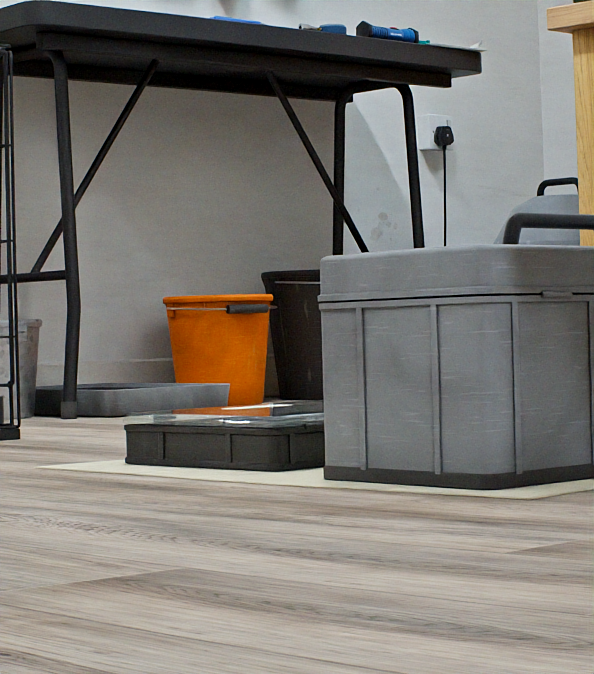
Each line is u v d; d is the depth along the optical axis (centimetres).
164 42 342.8
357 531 135.3
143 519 148.2
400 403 172.0
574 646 84.0
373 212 436.5
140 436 207.5
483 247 163.7
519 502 153.1
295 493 168.1
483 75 464.3
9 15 321.3
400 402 172.0
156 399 334.8
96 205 381.4
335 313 179.0
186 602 101.9
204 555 123.3
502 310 164.4
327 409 180.3
